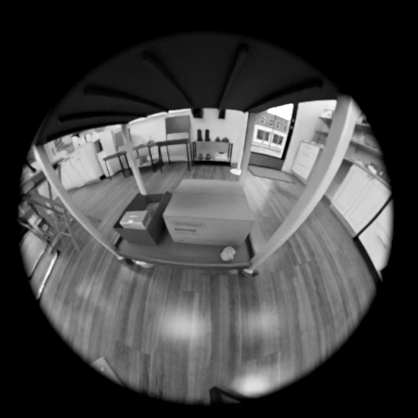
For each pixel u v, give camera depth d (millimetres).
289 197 975
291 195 1014
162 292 376
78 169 1115
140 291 362
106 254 469
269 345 180
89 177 1314
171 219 298
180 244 390
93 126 127
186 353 186
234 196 360
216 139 1278
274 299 335
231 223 291
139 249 361
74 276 293
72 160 921
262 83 67
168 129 1232
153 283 401
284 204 869
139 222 316
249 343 207
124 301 308
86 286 288
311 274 377
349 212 530
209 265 310
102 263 421
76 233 541
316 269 389
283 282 387
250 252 361
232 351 190
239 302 350
